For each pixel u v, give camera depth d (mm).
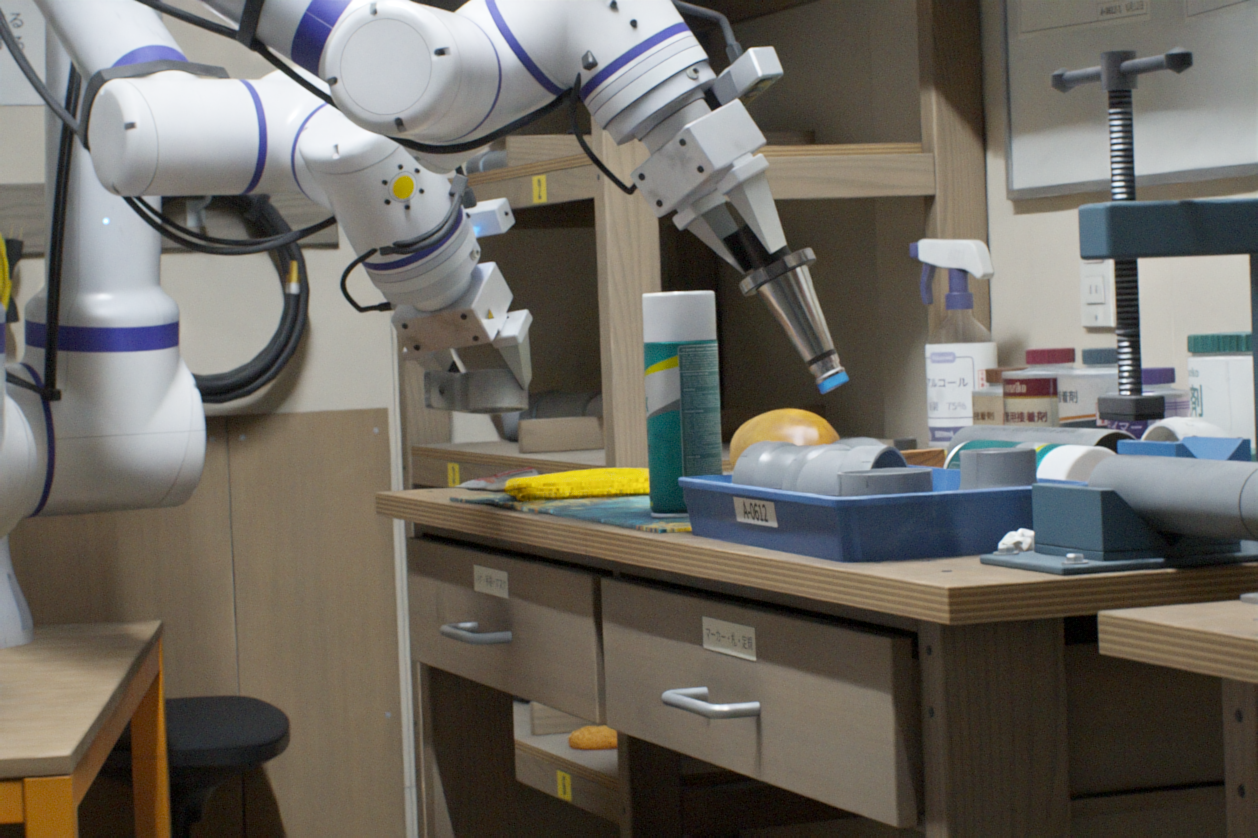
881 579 2074
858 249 3924
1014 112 3474
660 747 3446
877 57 3841
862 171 3516
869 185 3519
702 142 2451
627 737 3434
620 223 3422
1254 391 2152
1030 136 3440
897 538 2190
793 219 4120
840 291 3984
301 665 4244
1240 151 3022
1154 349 3221
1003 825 2081
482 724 3285
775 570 2252
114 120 2720
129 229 3236
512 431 4184
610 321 3421
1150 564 2039
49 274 3173
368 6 2349
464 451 3994
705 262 4373
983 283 3565
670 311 2652
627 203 3424
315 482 4246
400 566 4296
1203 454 2538
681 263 4361
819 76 4014
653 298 2659
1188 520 1994
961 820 2071
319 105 2770
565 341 4369
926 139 3564
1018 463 2244
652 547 2498
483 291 2796
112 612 4159
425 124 2348
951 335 3553
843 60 3940
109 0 2852
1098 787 2151
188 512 4190
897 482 2218
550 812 4371
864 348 3921
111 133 2727
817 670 2219
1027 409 3103
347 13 2378
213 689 4205
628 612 2599
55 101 2869
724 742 2401
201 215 4183
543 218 4297
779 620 2282
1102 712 2152
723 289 4373
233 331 4216
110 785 4162
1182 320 3164
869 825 3978
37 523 4125
